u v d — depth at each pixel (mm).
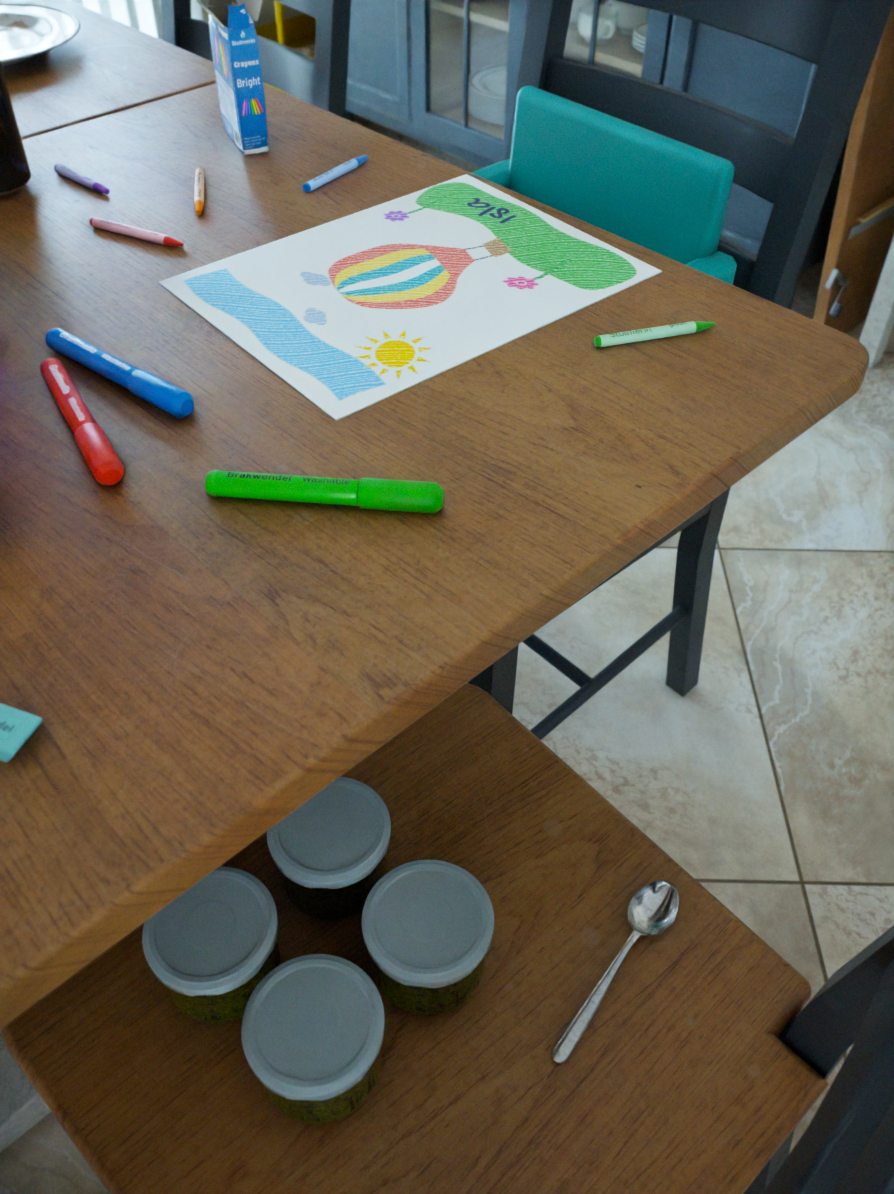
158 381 651
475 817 797
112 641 517
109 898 417
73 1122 641
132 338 719
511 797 810
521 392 673
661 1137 635
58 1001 694
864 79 904
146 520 582
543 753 840
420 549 566
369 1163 624
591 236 827
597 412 657
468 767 830
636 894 741
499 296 759
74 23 1150
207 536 573
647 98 1066
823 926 1227
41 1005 692
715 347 712
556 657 1277
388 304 750
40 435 639
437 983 633
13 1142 1058
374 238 824
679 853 1297
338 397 666
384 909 665
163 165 925
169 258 802
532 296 759
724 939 727
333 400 664
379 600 538
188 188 891
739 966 713
